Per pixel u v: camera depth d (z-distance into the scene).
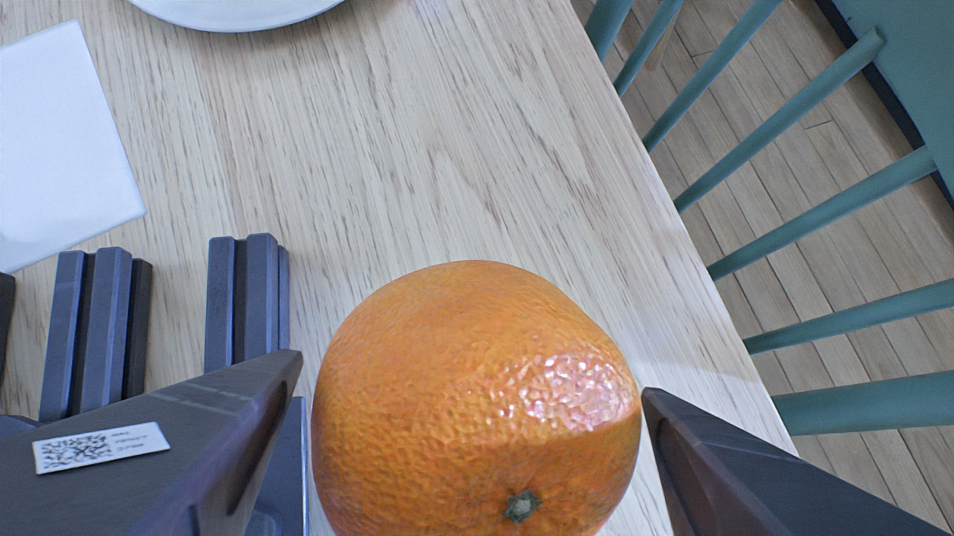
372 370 0.081
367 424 0.078
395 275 0.285
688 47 1.255
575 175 0.306
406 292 0.093
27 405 0.257
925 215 1.147
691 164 1.161
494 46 0.331
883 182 0.285
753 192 1.146
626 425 0.091
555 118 0.317
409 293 0.092
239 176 0.298
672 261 0.293
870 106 1.226
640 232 0.297
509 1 0.342
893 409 0.294
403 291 0.093
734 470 0.075
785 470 0.076
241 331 0.246
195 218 0.290
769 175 1.160
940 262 1.114
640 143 0.315
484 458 0.078
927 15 0.246
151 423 0.066
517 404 0.078
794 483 0.073
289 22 0.306
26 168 0.294
